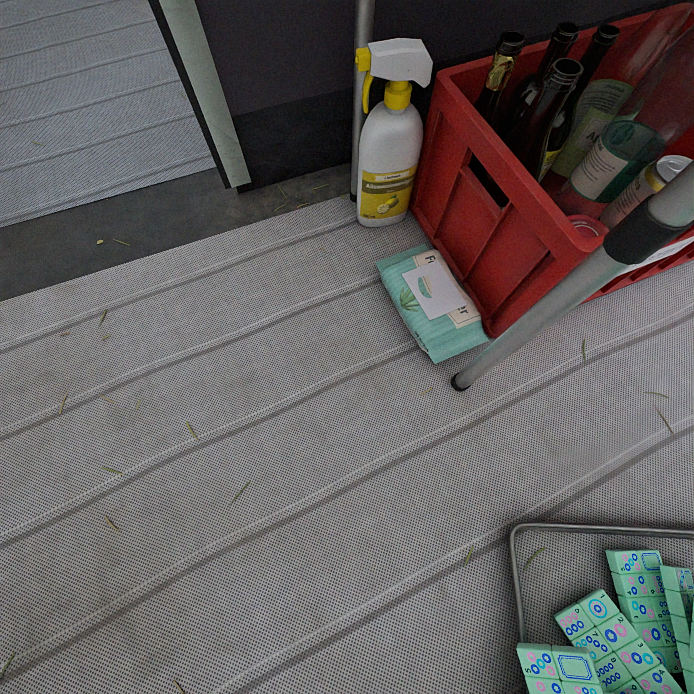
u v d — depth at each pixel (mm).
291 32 444
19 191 638
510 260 419
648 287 547
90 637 381
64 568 407
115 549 413
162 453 456
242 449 457
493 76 386
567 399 478
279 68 477
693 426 463
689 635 338
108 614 389
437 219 546
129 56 796
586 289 227
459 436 461
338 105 552
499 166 369
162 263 573
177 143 684
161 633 382
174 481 442
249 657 373
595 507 426
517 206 365
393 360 503
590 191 493
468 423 466
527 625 382
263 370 499
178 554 411
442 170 486
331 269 566
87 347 516
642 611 368
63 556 411
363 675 366
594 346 509
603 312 530
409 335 518
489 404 477
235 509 429
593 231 464
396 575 401
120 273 566
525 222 375
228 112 489
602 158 458
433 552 409
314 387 489
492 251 446
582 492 433
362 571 403
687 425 464
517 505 427
